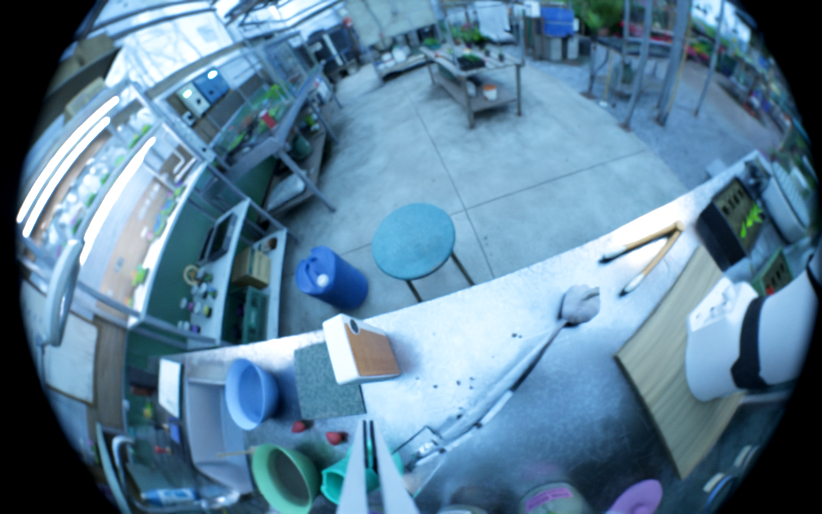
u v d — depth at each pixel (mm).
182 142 816
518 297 320
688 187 995
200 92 919
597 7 2008
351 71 4161
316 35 3340
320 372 343
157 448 238
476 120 1973
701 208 250
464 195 1564
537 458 197
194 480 228
